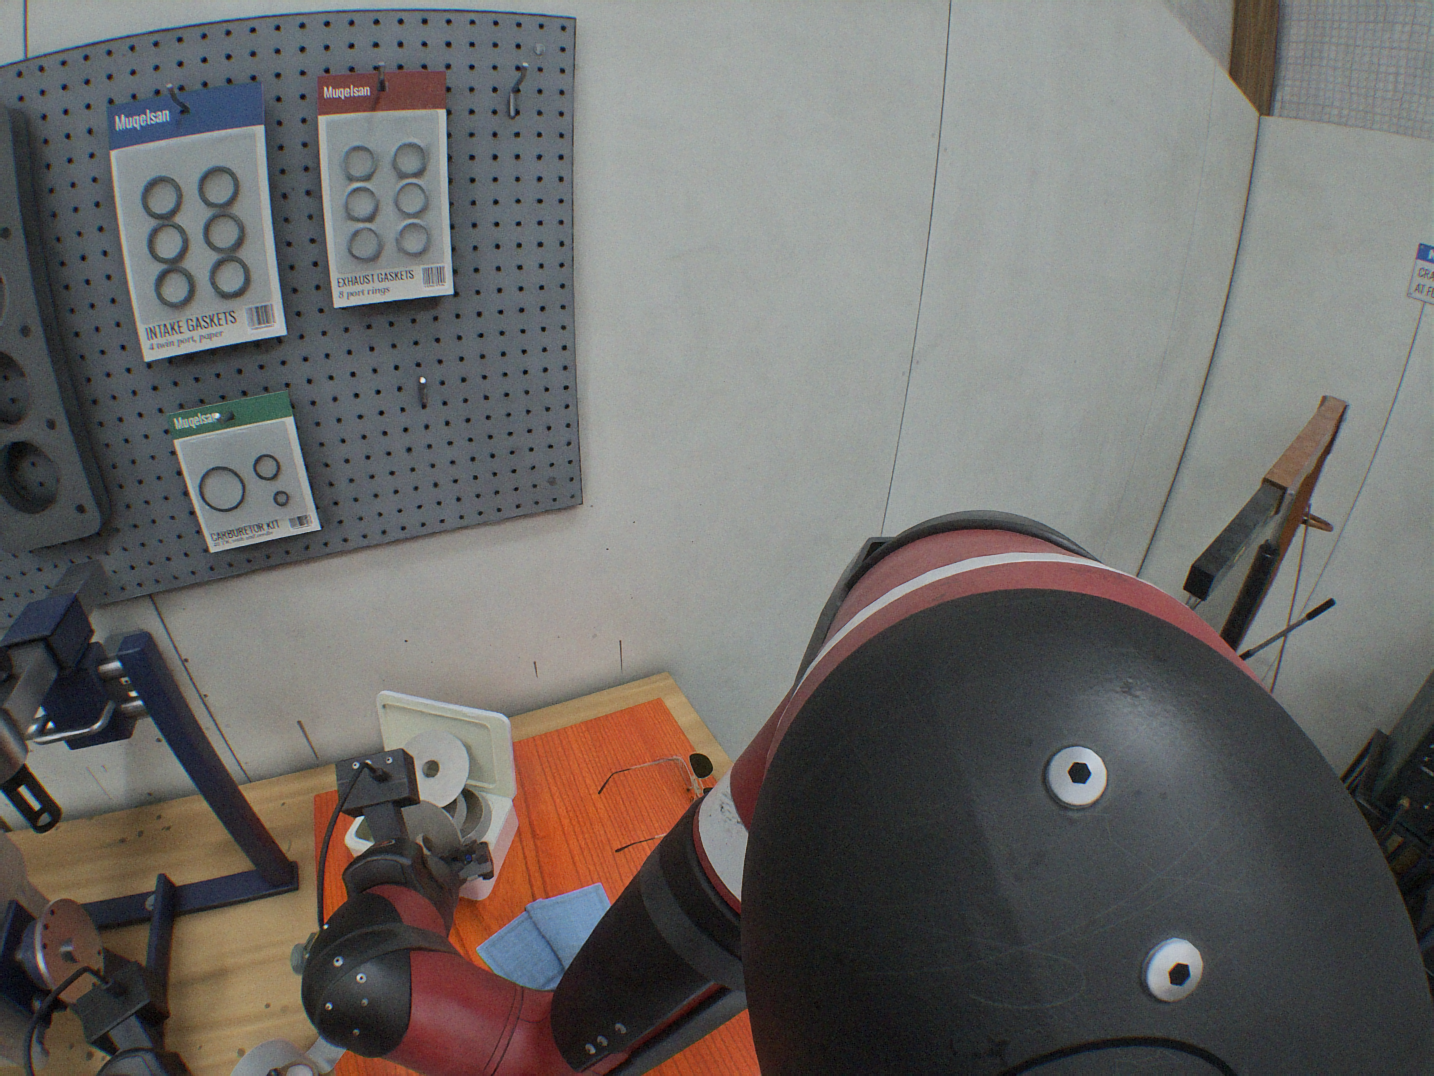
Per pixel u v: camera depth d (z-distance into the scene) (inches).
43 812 11.61
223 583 24.25
